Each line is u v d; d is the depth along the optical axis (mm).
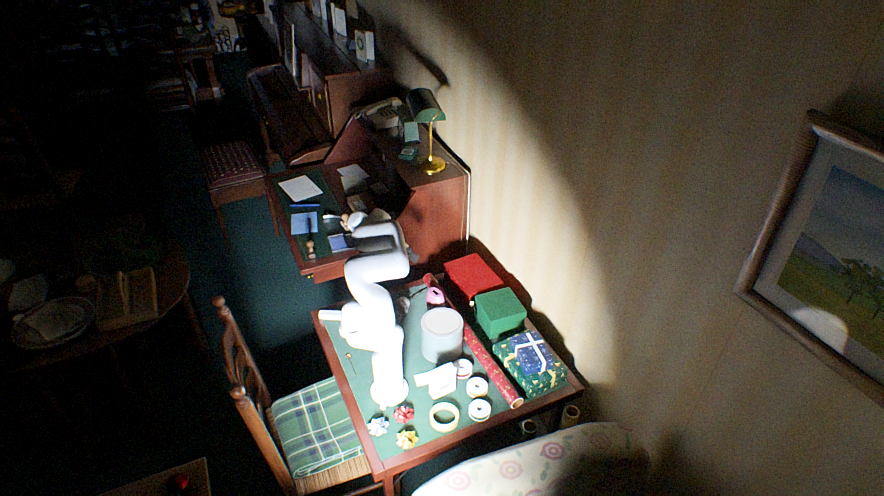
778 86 1033
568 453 1472
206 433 2496
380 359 1705
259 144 4720
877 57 874
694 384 1448
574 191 1721
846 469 1108
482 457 1484
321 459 1843
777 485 1280
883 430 1019
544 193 1885
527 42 1745
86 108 4625
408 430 1746
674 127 1288
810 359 1118
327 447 1887
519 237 2132
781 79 1024
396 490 2022
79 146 4574
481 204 2371
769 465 1286
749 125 1109
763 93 1064
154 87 4429
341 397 2057
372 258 1473
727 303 1278
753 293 1187
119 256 2353
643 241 1488
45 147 4611
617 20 1366
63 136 4775
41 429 2496
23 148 2921
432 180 2287
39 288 2161
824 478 1160
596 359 1852
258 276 3361
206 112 5215
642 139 1393
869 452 1055
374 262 1468
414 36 2569
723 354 1329
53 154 4518
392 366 1726
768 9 1013
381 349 1670
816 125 950
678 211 1344
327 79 2767
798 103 1007
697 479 1534
